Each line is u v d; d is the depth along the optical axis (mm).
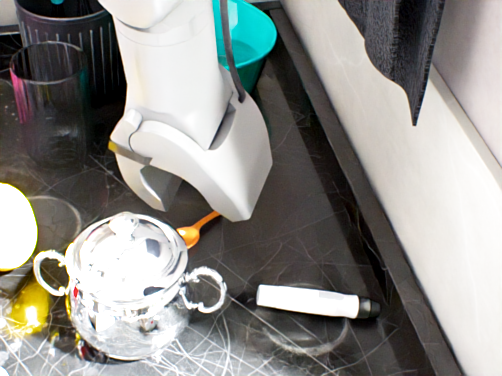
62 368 676
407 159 707
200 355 688
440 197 652
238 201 692
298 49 949
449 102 624
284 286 742
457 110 617
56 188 825
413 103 598
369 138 791
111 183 832
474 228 602
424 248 695
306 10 938
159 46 583
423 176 679
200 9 581
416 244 711
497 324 586
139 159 676
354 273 755
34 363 679
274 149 874
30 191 821
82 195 819
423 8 574
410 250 726
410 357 691
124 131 656
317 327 711
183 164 664
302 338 703
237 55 974
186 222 796
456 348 658
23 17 859
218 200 693
